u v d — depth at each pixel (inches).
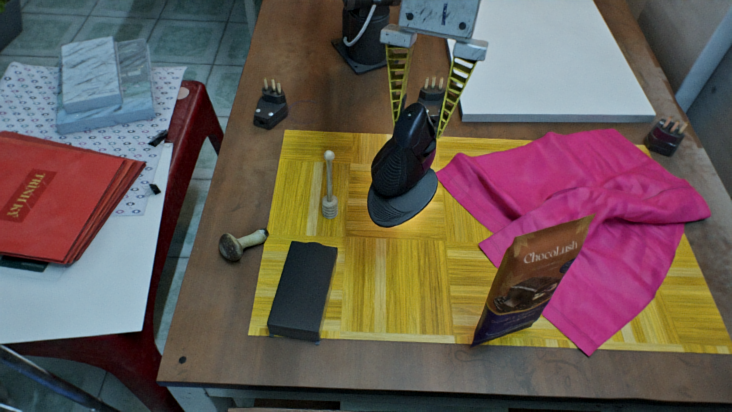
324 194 26.99
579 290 23.87
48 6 88.81
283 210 26.24
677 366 21.90
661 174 28.36
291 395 22.10
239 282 23.62
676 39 35.46
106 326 32.03
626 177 27.54
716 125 33.39
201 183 65.42
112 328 31.95
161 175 39.93
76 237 34.23
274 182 27.44
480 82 32.34
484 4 38.04
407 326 22.53
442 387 20.97
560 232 16.80
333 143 29.35
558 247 16.99
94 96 41.77
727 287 24.42
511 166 28.59
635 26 38.06
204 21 87.72
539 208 25.20
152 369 36.50
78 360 34.00
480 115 30.64
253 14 60.88
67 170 37.81
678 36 35.25
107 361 34.01
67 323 32.09
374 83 32.88
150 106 43.03
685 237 26.11
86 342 32.16
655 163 29.05
